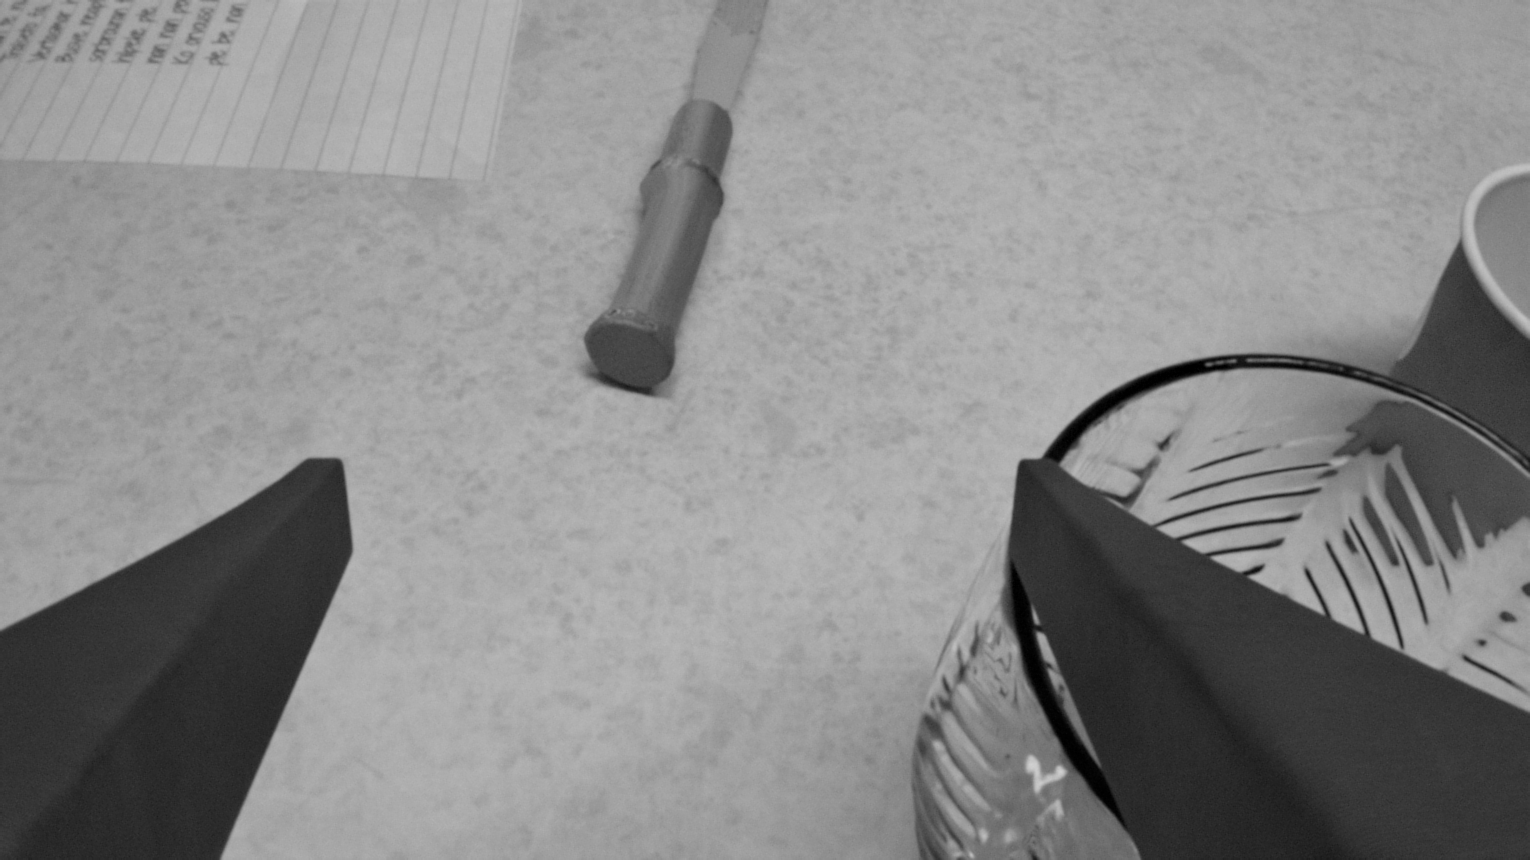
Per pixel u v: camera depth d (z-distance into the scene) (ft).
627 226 1.031
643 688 0.796
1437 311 0.852
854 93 1.153
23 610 0.790
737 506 0.881
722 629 0.824
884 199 1.075
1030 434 0.940
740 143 1.101
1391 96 1.222
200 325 0.935
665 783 0.761
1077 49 1.219
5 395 0.884
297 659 0.378
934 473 0.912
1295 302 1.044
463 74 1.121
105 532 0.828
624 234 1.025
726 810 0.755
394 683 0.784
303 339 0.935
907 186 1.087
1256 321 1.027
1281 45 1.254
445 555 0.839
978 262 1.041
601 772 0.762
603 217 1.035
